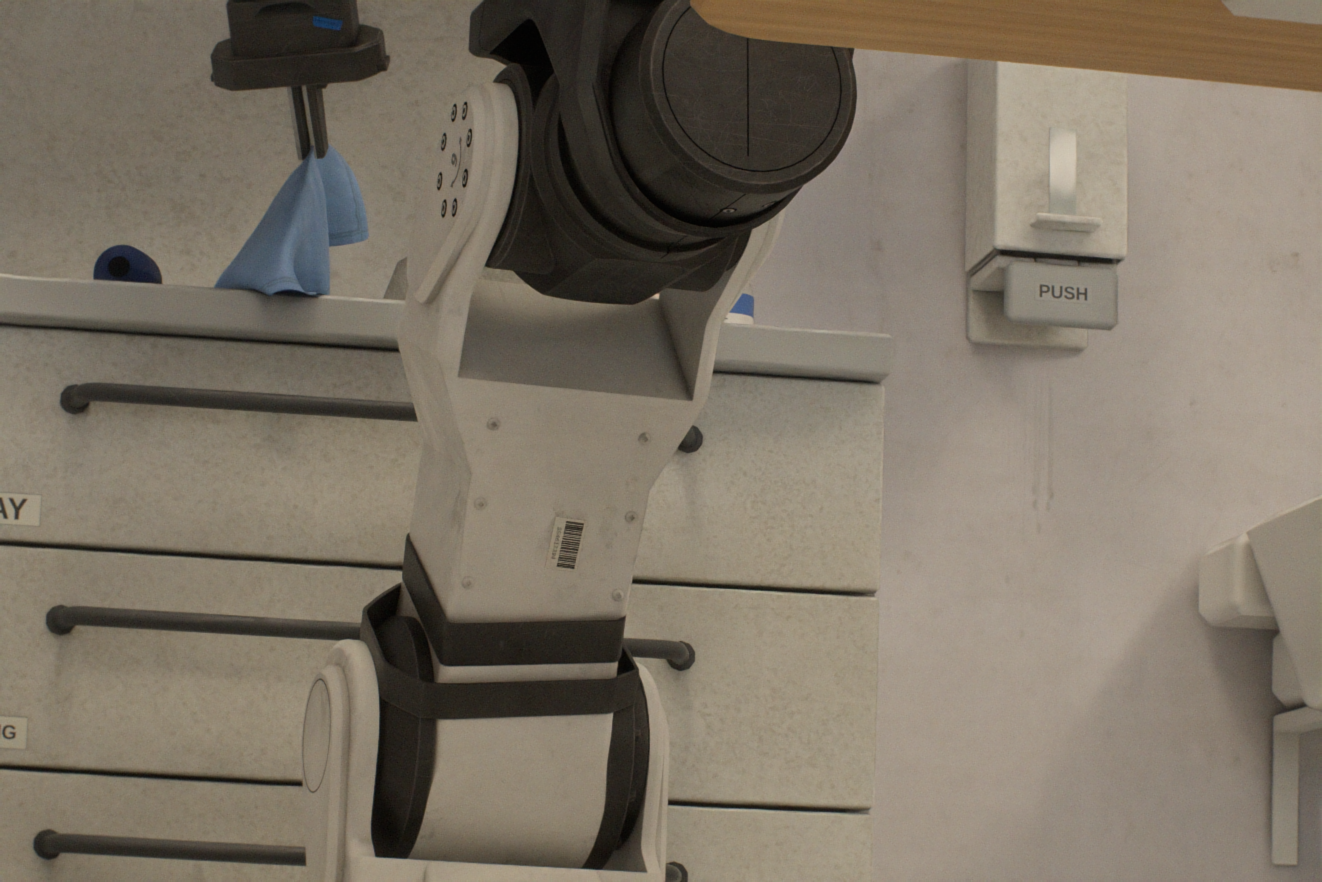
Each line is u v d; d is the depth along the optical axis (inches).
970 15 49.91
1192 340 116.24
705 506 90.30
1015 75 112.11
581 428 72.04
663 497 90.15
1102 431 115.09
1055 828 112.37
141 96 111.14
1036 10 49.53
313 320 88.56
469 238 69.19
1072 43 51.09
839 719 89.91
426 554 74.38
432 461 74.63
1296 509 104.13
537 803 73.25
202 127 111.32
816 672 90.03
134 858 86.08
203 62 111.71
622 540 72.97
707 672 89.52
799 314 113.96
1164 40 50.72
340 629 86.46
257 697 87.36
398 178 112.16
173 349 88.57
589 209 66.87
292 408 87.30
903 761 111.88
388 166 112.17
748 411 90.96
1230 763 113.81
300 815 87.02
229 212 110.97
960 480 113.91
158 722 86.80
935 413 114.17
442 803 72.59
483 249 69.32
